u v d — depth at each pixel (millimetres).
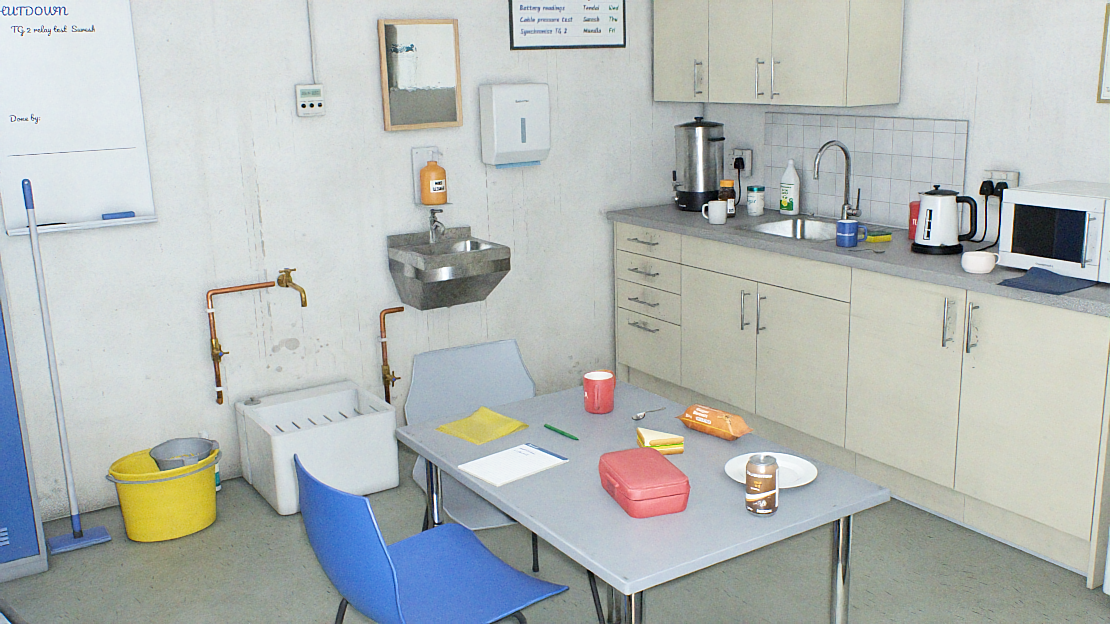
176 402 4112
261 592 3354
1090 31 3562
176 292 4035
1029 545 3467
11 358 3350
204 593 3358
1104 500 3171
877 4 4094
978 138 3986
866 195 4471
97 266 3863
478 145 4627
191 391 4136
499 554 3566
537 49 4693
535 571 3435
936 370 3599
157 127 3888
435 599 2388
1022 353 3309
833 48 4090
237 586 3397
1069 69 3644
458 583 2454
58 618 3230
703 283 4578
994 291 3315
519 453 2465
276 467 3872
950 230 3765
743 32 4493
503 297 4841
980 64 3932
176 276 4024
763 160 4977
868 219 4482
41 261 3511
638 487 2097
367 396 4273
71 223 3730
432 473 2664
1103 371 3092
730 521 2093
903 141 4268
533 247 4880
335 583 2297
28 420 3831
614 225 5078
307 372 4386
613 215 5004
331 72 4208
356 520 2106
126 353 3976
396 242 4481
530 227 4852
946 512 3734
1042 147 3772
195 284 4069
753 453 2394
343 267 4388
